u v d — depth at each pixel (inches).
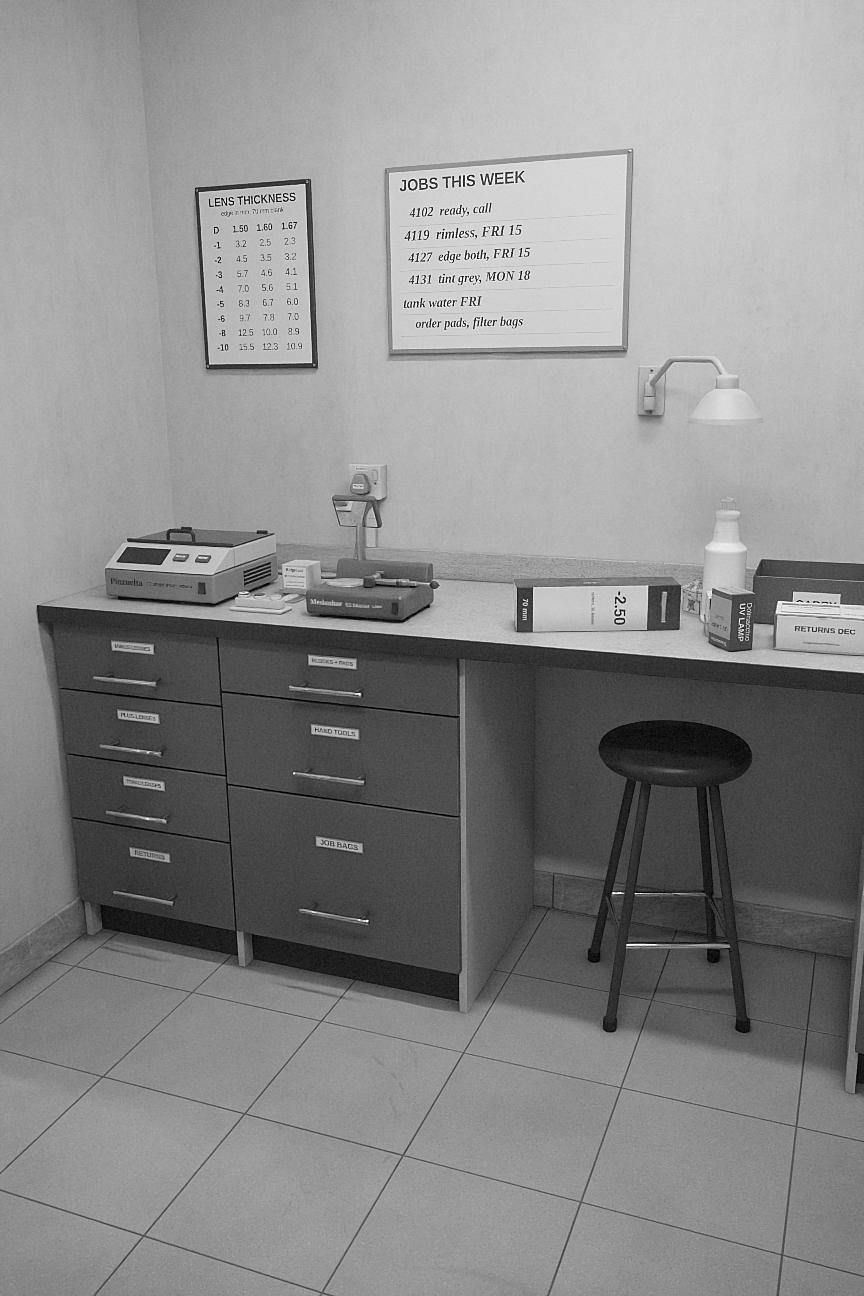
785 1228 73.53
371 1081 88.94
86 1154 81.36
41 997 101.39
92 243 106.18
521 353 103.84
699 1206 75.49
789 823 105.09
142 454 116.02
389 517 112.69
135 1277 70.44
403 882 96.24
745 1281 69.37
